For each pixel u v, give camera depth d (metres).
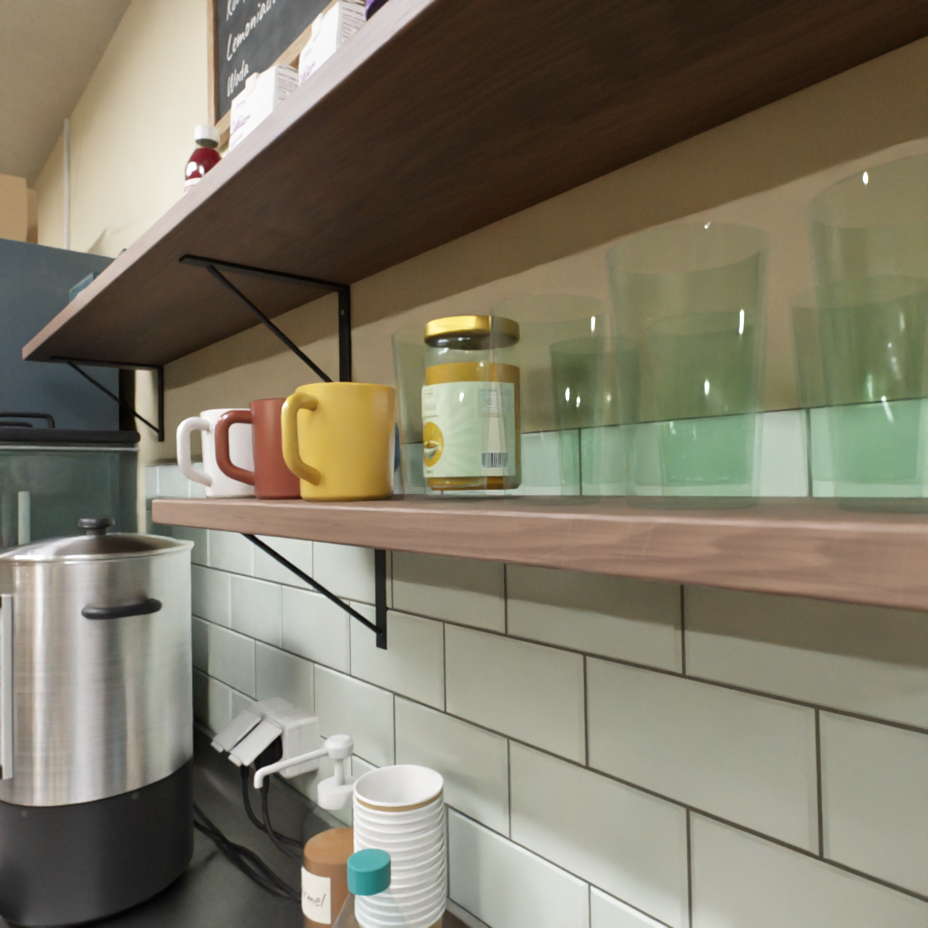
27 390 1.502
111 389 1.611
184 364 1.406
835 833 0.450
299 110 0.495
